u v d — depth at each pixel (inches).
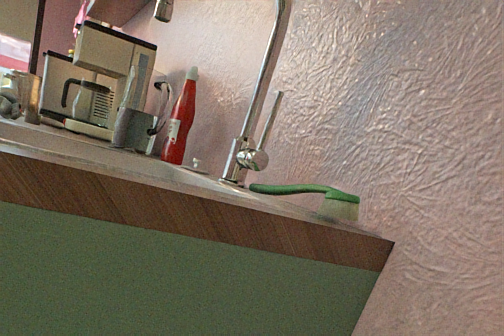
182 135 38.20
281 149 28.55
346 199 19.41
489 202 15.57
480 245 15.68
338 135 23.53
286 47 29.54
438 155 17.72
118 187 14.29
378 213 20.26
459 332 16.00
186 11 50.95
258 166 25.82
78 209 14.20
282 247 17.34
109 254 15.20
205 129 41.07
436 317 16.92
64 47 185.12
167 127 52.20
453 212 16.81
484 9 16.66
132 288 16.04
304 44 27.60
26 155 13.40
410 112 19.28
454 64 17.56
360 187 21.54
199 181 29.12
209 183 27.58
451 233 16.77
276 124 29.51
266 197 24.93
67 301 15.46
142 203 14.78
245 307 18.05
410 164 18.94
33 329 15.52
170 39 55.67
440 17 18.45
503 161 15.30
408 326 18.03
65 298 15.39
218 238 16.27
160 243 15.62
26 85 74.51
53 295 15.20
